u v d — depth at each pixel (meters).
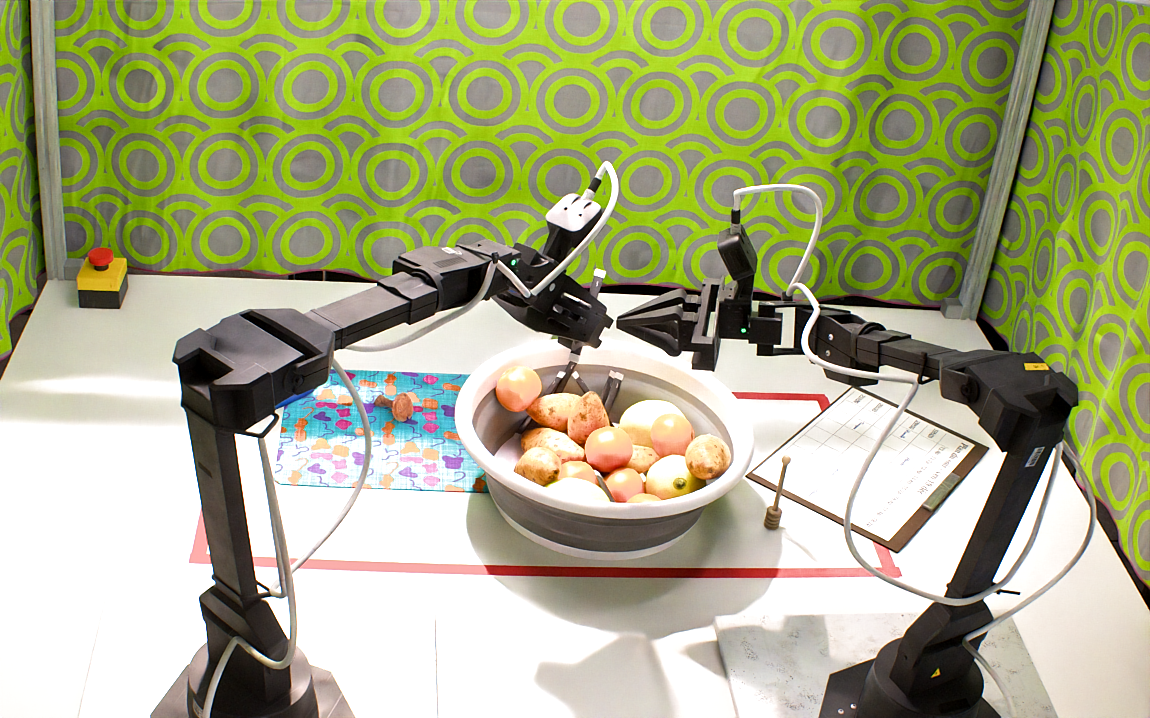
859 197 2.154
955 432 1.932
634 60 1.991
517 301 1.378
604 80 1.996
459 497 1.684
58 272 2.014
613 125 2.040
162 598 1.440
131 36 1.872
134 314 1.962
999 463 1.880
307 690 1.254
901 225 2.186
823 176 2.109
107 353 1.864
